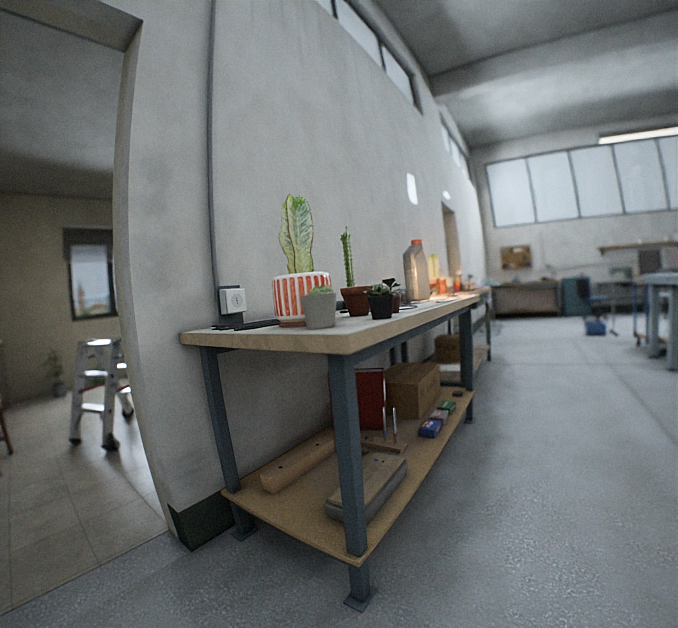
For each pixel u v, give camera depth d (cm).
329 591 75.9
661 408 136.9
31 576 66.7
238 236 121.4
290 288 78.5
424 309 99.6
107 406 180.0
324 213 170.0
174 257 98.3
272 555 93.1
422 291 169.5
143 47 80.8
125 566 81.1
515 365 296.3
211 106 104.9
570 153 569.4
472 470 132.8
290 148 147.7
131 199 84.9
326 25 180.6
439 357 285.1
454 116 552.7
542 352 329.6
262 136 131.7
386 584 76.5
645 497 79.5
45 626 51.0
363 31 258.1
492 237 712.7
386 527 79.3
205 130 106.5
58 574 70.7
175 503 91.4
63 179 291.3
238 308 109.0
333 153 179.9
